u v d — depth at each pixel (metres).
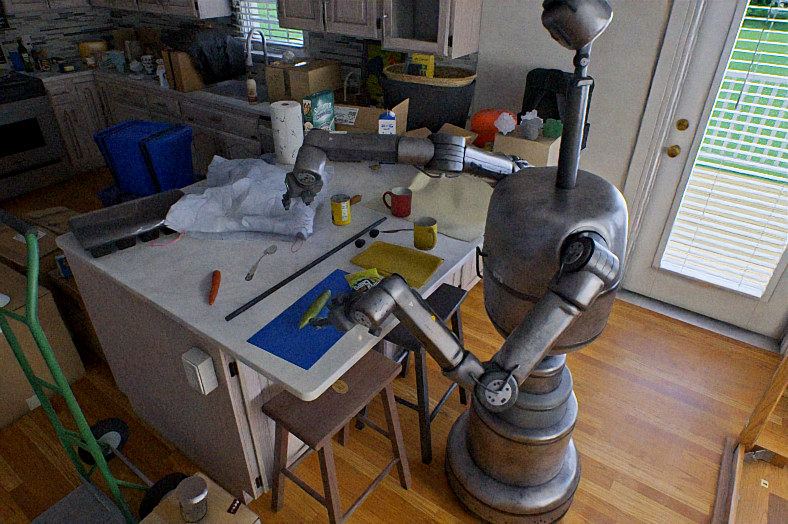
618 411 2.345
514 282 1.360
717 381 2.510
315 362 1.322
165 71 3.753
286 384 1.261
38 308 2.207
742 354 2.679
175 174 3.307
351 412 1.549
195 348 1.521
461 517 1.902
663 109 2.498
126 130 3.325
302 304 1.532
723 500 1.937
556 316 1.174
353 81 3.557
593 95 2.674
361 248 1.823
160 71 3.848
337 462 2.102
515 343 1.185
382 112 2.638
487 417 1.726
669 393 2.441
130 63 4.211
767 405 1.956
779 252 2.527
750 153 2.435
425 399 1.952
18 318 1.471
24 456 2.101
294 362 1.319
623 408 2.360
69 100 4.366
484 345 2.730
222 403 1.607
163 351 1.719
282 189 2.069
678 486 2.014
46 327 2.263
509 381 1.173
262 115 3.403
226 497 1.625
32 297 1.279
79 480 2.011
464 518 1.898
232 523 1.551
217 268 1.702
